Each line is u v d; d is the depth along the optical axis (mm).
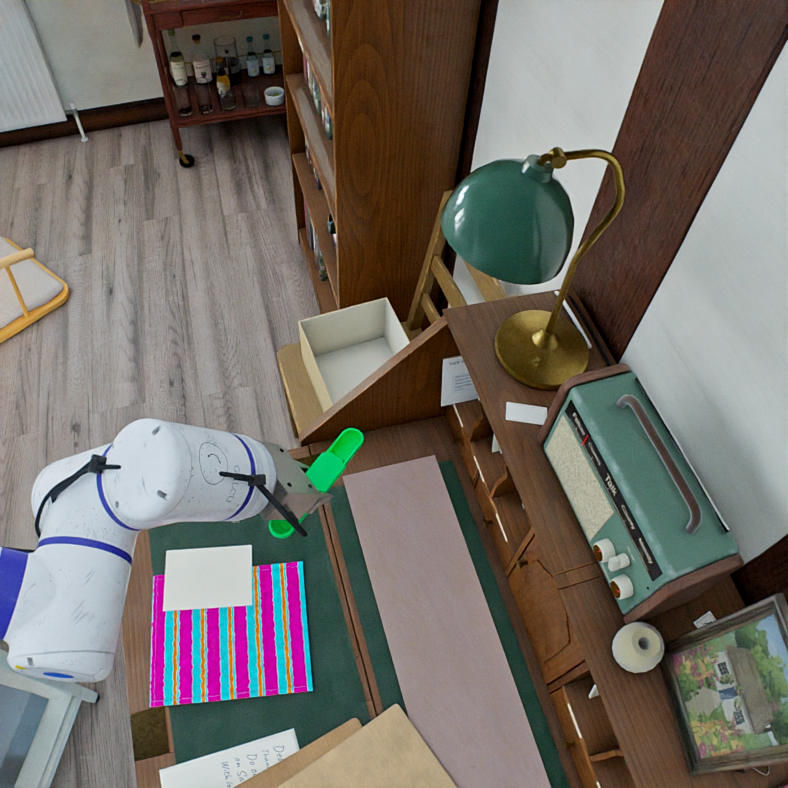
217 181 2834
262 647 1012
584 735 888
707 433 833
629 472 715
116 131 3035
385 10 1132
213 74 2930
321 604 1061
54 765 1428
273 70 2924
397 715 963
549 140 1078
